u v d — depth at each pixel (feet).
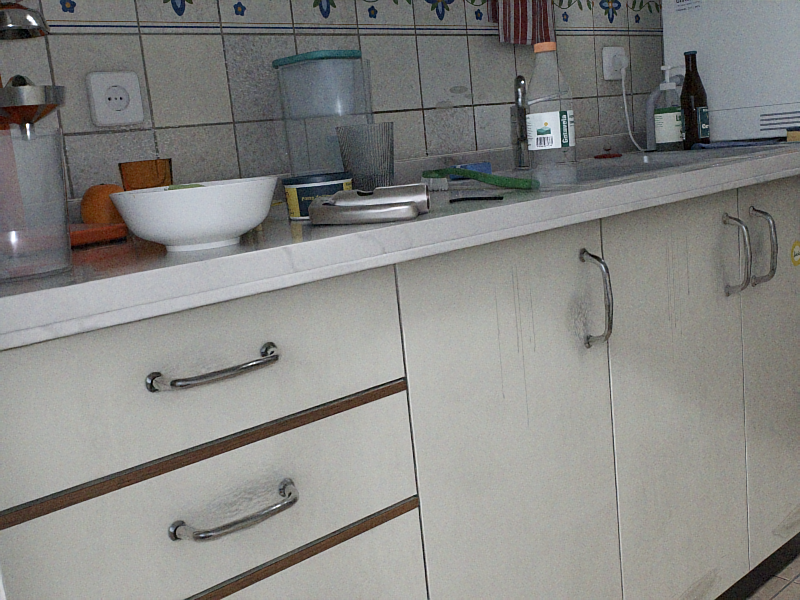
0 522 2.450
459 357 3.621
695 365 4.859
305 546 3.181
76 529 2.598
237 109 5.002
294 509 3.118
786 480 5.705
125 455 2.684
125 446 2.682
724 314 5.033
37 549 2.526
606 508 4.387
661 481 4.708
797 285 5.622
